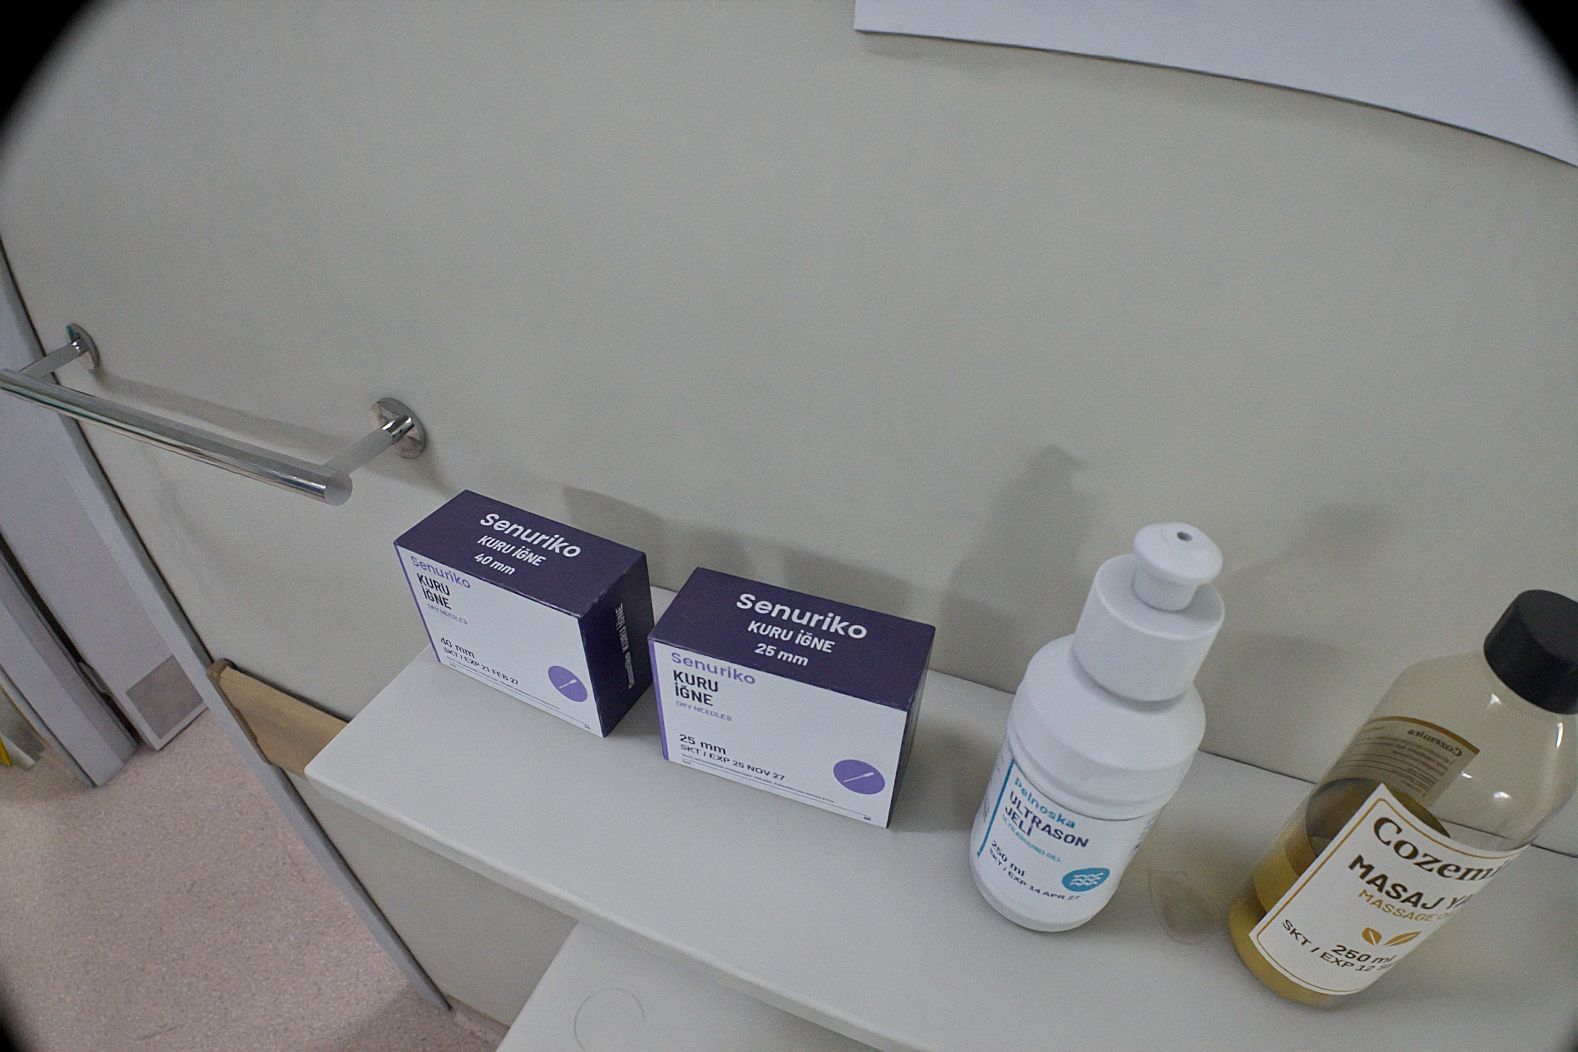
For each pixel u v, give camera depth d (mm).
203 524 601
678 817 318
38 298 508
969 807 326
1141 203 232
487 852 303
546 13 262
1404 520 257
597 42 263
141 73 343
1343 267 220
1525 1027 248
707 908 290
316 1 288
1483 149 186
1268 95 202
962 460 311
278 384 450
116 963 1373
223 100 336
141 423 416
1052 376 277
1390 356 229
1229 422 262
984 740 352
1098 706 218
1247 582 295
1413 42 177
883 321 288
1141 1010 263
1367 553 269
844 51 237
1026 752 238
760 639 291
